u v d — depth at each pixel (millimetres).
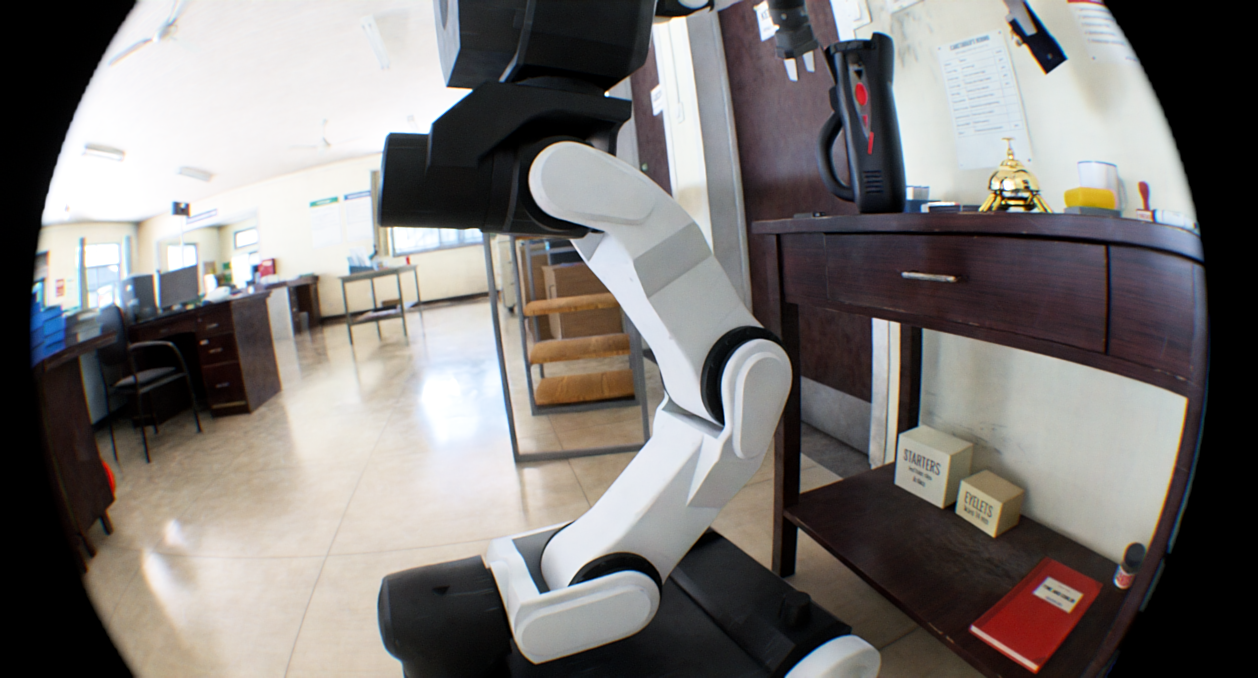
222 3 2110
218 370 2748
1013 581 618
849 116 749
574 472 1814
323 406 2941
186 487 1677
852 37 1114
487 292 9479
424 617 585
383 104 5851
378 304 9005
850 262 758
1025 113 691
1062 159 634
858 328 1604
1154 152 375
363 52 4057
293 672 778
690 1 832
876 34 676
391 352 4658
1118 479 558
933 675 667
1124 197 471
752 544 1251
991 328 504
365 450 2152
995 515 758
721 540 961
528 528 1448
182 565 1084
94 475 1079
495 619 611
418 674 590
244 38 2821
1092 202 348
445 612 596
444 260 9201
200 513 1458
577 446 2053
